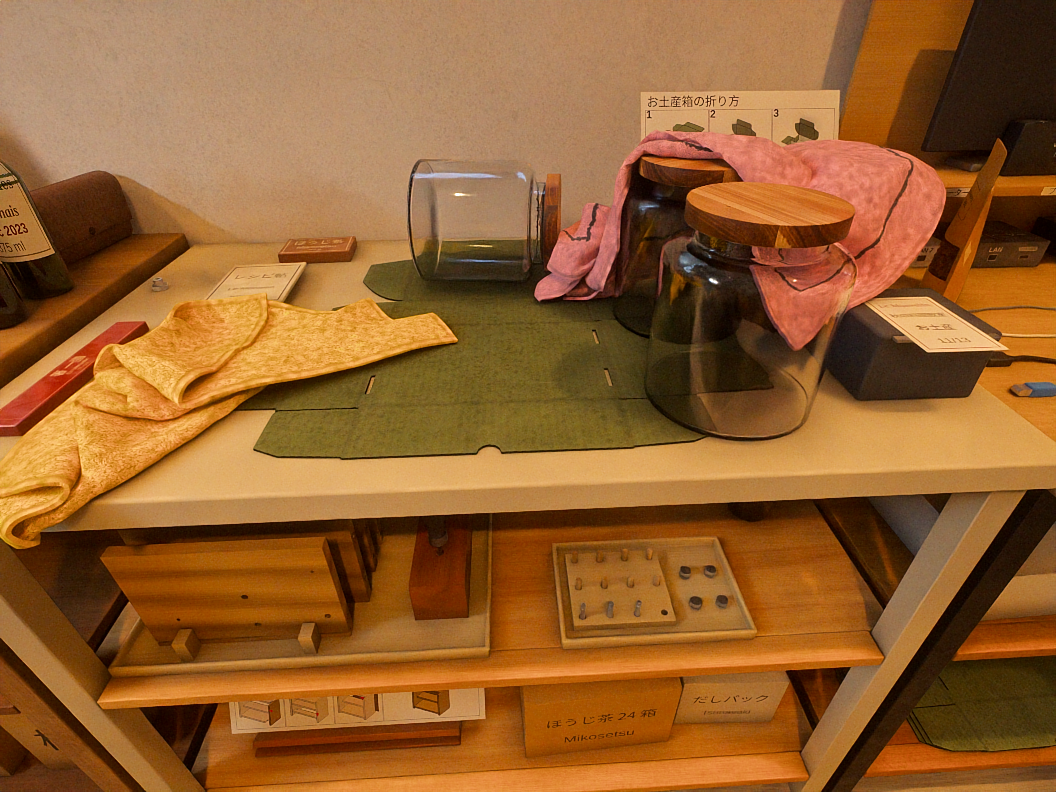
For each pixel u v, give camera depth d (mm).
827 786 935
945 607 636
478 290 785
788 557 820
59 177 898
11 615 553
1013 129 826
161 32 798
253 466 481
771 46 850
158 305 754
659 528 868
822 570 801
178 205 933
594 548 826
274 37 809
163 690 660
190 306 693
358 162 910
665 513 894
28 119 850
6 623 559
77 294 737
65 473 438
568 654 696
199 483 464
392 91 856
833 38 849
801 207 444
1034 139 818
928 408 550
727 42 844
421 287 795
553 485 464
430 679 670
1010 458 487
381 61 833
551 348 646
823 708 970
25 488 427
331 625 697
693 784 876
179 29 797
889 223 576
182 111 855
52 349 668
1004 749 907
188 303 689
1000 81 799
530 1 802
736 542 844
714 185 503
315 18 799
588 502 477
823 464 481
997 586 619
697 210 445
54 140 868
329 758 907
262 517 466
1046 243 891
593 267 685
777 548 834
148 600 651
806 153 589
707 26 831
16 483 433
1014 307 782
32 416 527
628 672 678
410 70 841
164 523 464
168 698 654
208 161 897
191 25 795
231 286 762
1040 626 726
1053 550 825
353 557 702
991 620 734
